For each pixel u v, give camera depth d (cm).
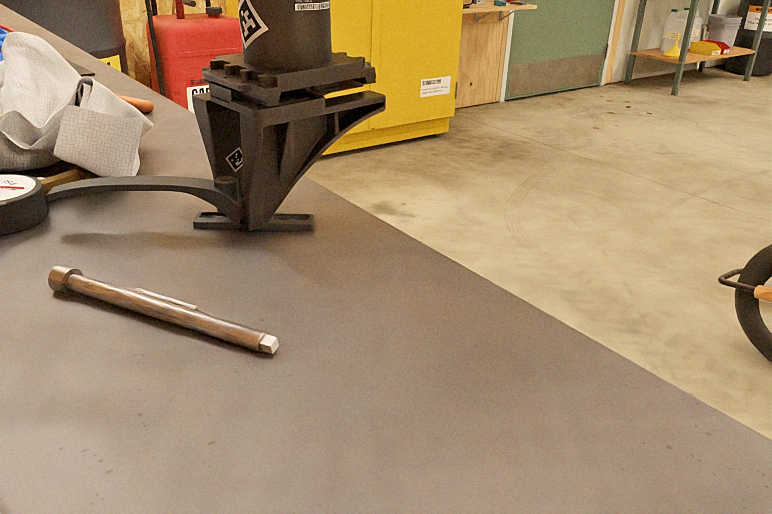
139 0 299.8
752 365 194.1
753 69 568.1
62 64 59.5
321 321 36.7
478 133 391.3
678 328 210.4
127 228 46.2
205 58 281.6
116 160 51.2
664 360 194.7
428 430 29.2
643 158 361.1
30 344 33.8
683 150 376.6
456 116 421.7
